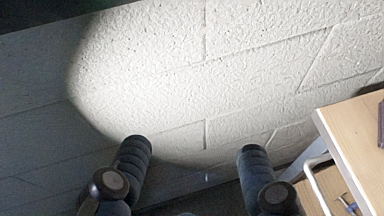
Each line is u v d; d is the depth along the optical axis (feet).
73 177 2.411
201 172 3.511
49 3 0.934
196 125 2.181
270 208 0.338
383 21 1.636
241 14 1.252
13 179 2.102
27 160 1.891
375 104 2.075
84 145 1.935
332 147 2.023
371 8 1.491
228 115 2.194
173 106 1.811
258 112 2.315
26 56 1.114
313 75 1.996
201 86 1.692
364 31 1.672
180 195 4.392
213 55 1.459
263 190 0.366
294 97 2.254
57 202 2.904
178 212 4.642
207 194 4.738
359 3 1.424
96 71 1.307
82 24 1.055
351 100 2.100
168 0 1.070
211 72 1.589
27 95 1.319
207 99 1.860
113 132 1.891
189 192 4.388
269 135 2.962
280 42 1.535
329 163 4.841
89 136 1.842
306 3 1.311
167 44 1.282
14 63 1.128
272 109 2.344
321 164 4.842
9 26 0.966
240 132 2.616
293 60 1.723
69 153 1.978
